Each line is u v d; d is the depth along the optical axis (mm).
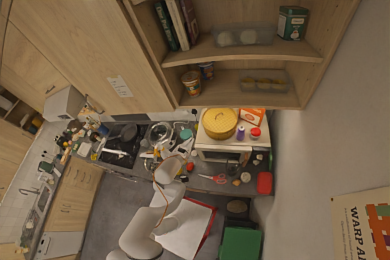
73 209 1511
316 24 249
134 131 1349
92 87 555
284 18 292
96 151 1380
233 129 693
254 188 782
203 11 436
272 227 624
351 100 195
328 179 268
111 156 1260
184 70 663
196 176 940
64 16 244
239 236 732
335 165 247
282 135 697
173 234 775
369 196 133
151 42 367
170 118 1271
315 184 328
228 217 1398
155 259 284
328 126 289
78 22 267
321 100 319
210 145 760
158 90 514
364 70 149
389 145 110
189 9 369
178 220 816
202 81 674
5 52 347
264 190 709
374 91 135
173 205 429
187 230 772
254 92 543
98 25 282
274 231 579
